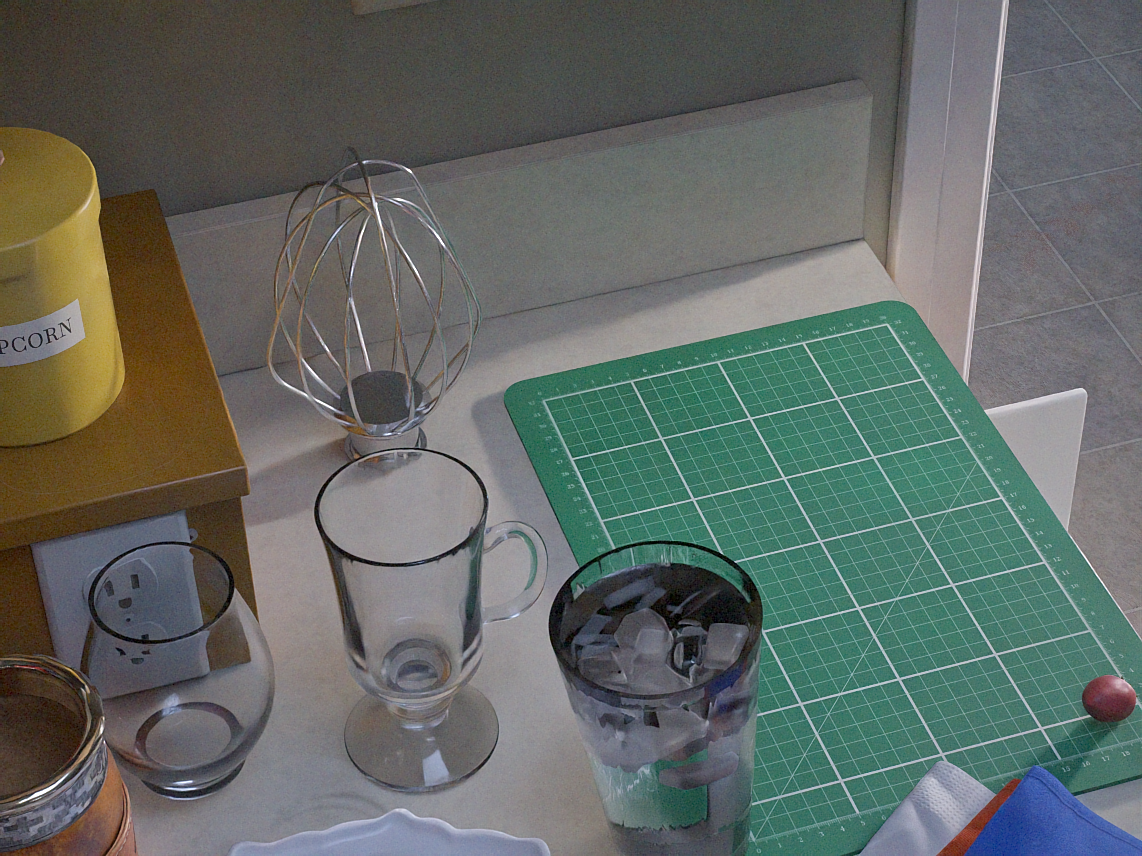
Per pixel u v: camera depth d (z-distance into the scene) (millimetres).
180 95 1293
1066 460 1467
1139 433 2711
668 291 1437
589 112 1379
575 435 1341
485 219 1375
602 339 1406
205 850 1138
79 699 1056
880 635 1225
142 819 1153
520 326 1416
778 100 1401
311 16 1287
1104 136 3128
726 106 1398
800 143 1409
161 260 1246
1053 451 1458
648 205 1404
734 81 1396
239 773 1172
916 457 1322
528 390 1369
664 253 1429
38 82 1263
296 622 1245
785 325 1406
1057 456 1462
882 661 1212
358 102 1329
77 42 1256
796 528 1283
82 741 1036
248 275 1350
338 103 1325
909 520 1286
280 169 1341
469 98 1349
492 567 1271
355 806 1156
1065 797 1130
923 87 1417
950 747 1170
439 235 1373
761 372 1376
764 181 1419
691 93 1392
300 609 1252
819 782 1156
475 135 1365
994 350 2822
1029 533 1277
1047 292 2898
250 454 1340
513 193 1370
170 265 1243
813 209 1443
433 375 1385
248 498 1314
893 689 1198
